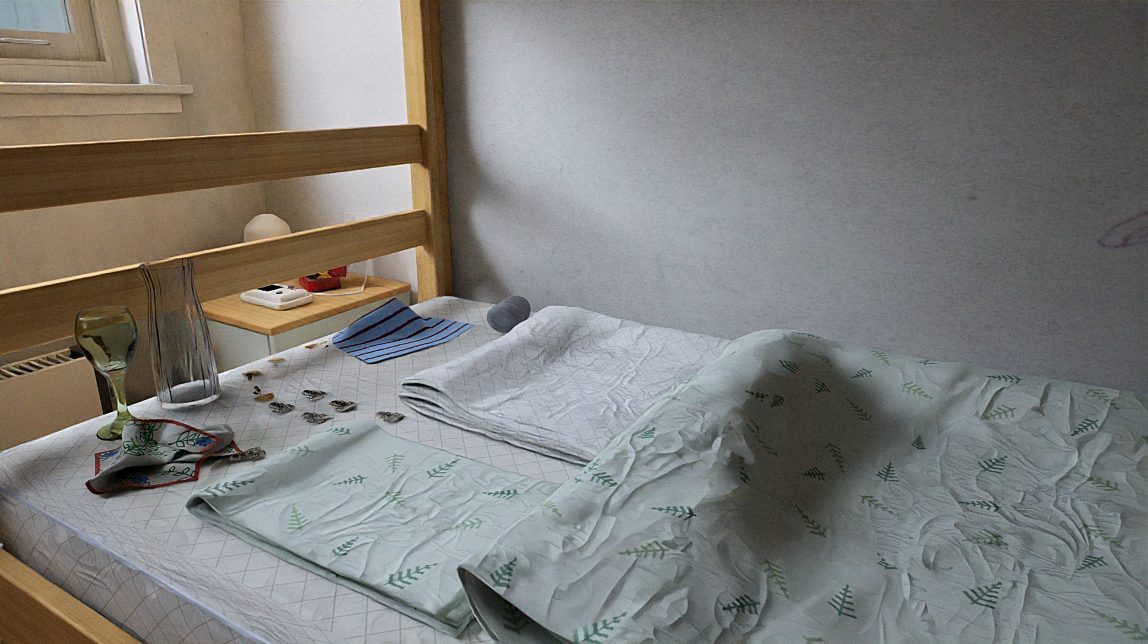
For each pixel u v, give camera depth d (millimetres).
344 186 1783
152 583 700
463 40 1488
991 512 761
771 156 1224
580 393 1032
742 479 730
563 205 1466
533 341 1157
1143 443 839
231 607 649
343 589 660
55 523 790
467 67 1500
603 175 1400
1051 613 616
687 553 623
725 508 682
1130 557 682
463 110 1534
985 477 826
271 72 1812
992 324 1117
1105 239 1017
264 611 639
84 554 757
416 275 1735
